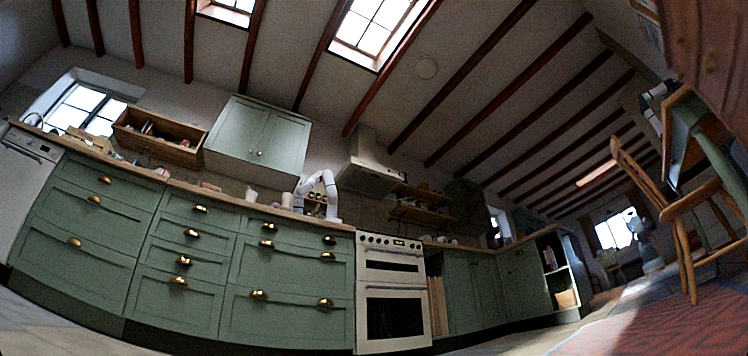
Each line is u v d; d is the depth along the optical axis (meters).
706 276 0.555
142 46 1.648
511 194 4.439
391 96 2.531
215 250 1.062
